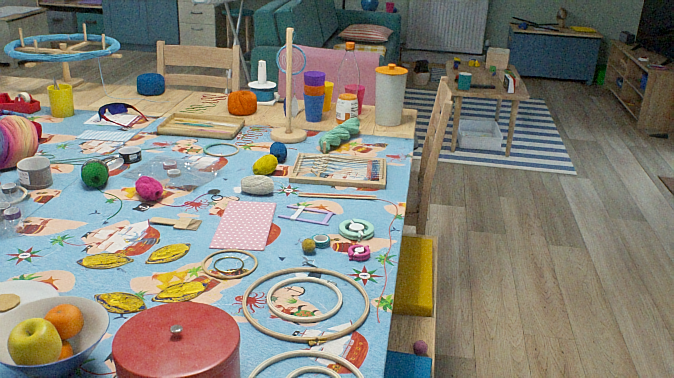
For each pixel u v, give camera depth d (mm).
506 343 2418
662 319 2600
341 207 1694
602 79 6018
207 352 1002
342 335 1195
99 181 1721
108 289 1303
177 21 6288
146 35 6389
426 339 1689
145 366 966
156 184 1667
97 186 1727
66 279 1330
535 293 2739
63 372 1013
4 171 1815
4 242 1456
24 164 1759
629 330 2522
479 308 2621
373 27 5235
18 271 1349
